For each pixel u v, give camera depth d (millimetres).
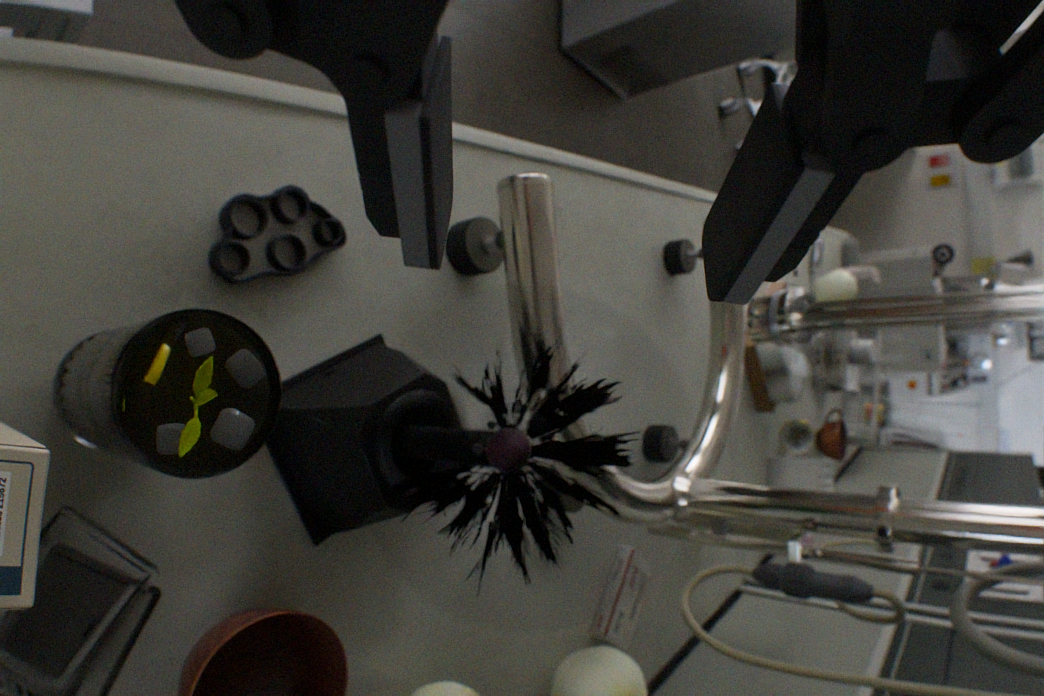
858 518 557
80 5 448
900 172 4152
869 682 427
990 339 3418
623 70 2359
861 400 1758
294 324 442
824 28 84
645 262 856
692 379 969
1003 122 72
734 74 3666
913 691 408
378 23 70
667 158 2887
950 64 75
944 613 906
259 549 416
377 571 494
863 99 73
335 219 456
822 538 1299
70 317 328
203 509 387
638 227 843
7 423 302
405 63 75
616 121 2526
